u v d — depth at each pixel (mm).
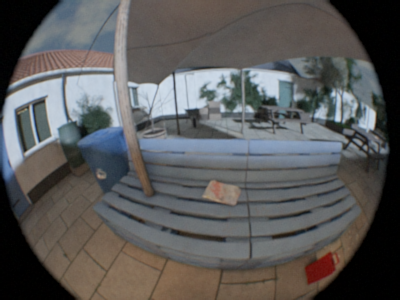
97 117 2572
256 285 324
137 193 878
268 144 819
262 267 459
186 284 435
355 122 2444
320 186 604
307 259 305
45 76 738
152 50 1332
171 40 1091
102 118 2796
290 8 332
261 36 1080
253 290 289
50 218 543
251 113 5203
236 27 1024
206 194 805
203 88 5232
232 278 446
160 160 1075
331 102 3317
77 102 1903
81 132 2186
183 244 489
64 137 1395
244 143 869
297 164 765
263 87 4558
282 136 2850
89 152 966
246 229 528
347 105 2741
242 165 896
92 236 683
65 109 1580
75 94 1830
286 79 4058
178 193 878
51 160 1269
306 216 445
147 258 635
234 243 462
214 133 3510
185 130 4060
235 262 414
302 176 759
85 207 1036
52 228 430
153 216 672
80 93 1913
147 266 560
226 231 543
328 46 448
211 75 4981
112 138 1130
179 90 5610
